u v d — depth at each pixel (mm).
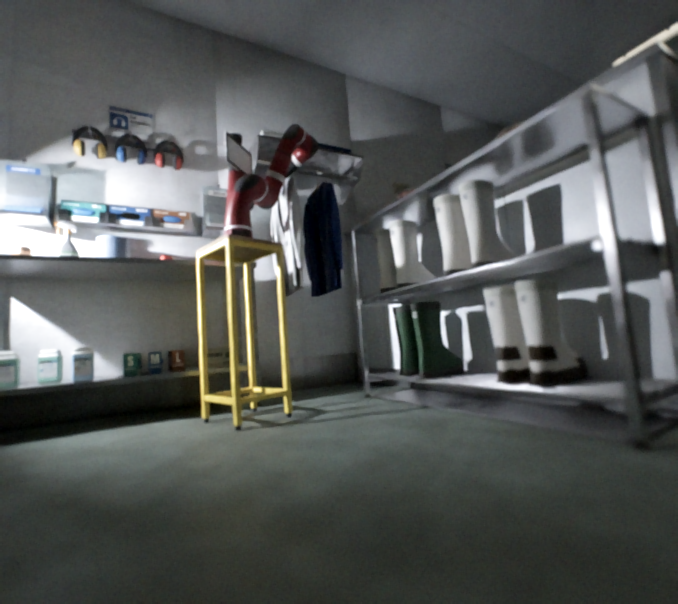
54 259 1703
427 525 663
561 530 613
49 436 1698
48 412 2002
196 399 2381
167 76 2549
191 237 2496
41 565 622
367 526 676
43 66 2193
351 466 1005
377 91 3499
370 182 3317
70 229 2042
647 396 1053
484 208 1492
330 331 2929
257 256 1949
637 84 1270
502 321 1385
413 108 3710
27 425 1952
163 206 2431
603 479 795
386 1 2635
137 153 2299
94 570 598
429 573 530
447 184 1645
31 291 2034
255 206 2750
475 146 4121
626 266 1311
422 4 2682
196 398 2381
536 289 1260
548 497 733
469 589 490
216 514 771
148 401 2245
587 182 1422
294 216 2313
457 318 2037
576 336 1469
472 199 1494
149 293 2326
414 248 1966
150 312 2315
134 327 2261
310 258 2748
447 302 2103
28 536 730
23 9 2174
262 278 2708
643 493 718
